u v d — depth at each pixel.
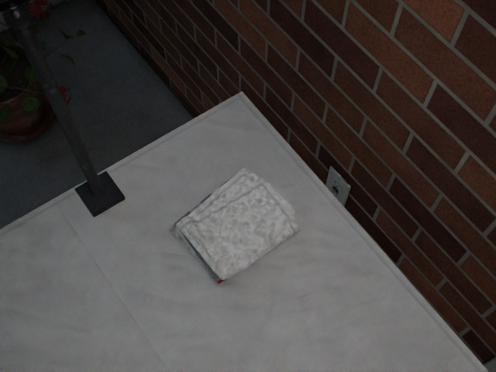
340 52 1.052
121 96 2.021
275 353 0.874
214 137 1.023
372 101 1.055
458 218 1.037
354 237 0.951
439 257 1.167
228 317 0.895
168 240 0.945
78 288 0.911
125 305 0.901
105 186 0.969
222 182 0.988
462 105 0.866
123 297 0.906
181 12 1.566
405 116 0.998
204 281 0.918
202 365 0.866
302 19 1.095
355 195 1.321
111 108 2.001
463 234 1.052
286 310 0.901
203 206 0.925
